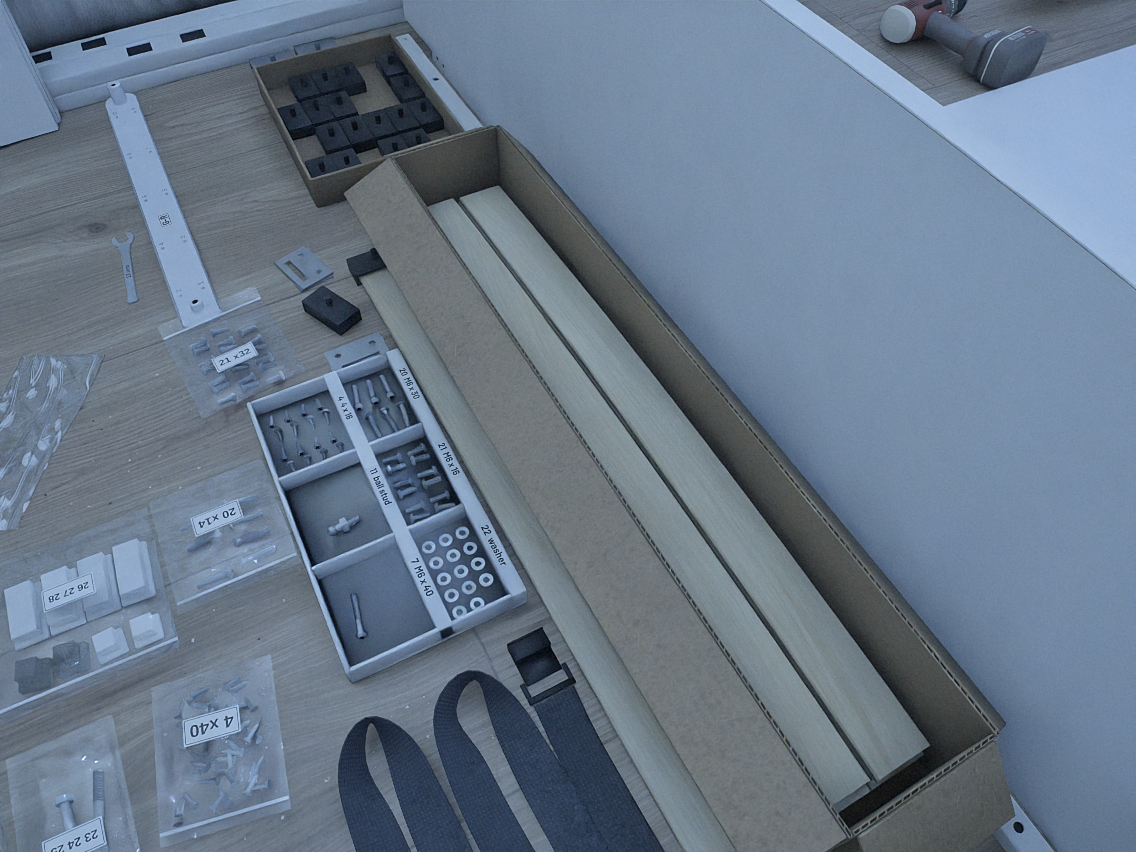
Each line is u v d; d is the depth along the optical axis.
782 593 0.668
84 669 0.673
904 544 0.647
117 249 0.990
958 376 0.526
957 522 0.580
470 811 0.619
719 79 0.632
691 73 0.662
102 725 0.655
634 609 0.608
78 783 0.628
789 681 0.627
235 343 0.902
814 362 0.664
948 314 0.514
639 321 0.799
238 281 0.960
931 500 0.597
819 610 0.661
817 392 0.677
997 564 0.558
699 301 0.797
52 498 0.781
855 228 0.561
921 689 0.603
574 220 0.845
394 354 0.862
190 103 1.178
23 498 0.780
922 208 0.499
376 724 0.652
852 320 0.601
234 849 0.604
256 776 0.620
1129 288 0.397
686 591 0.602
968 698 0.557
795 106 0.567
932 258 0.508
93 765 0.636
